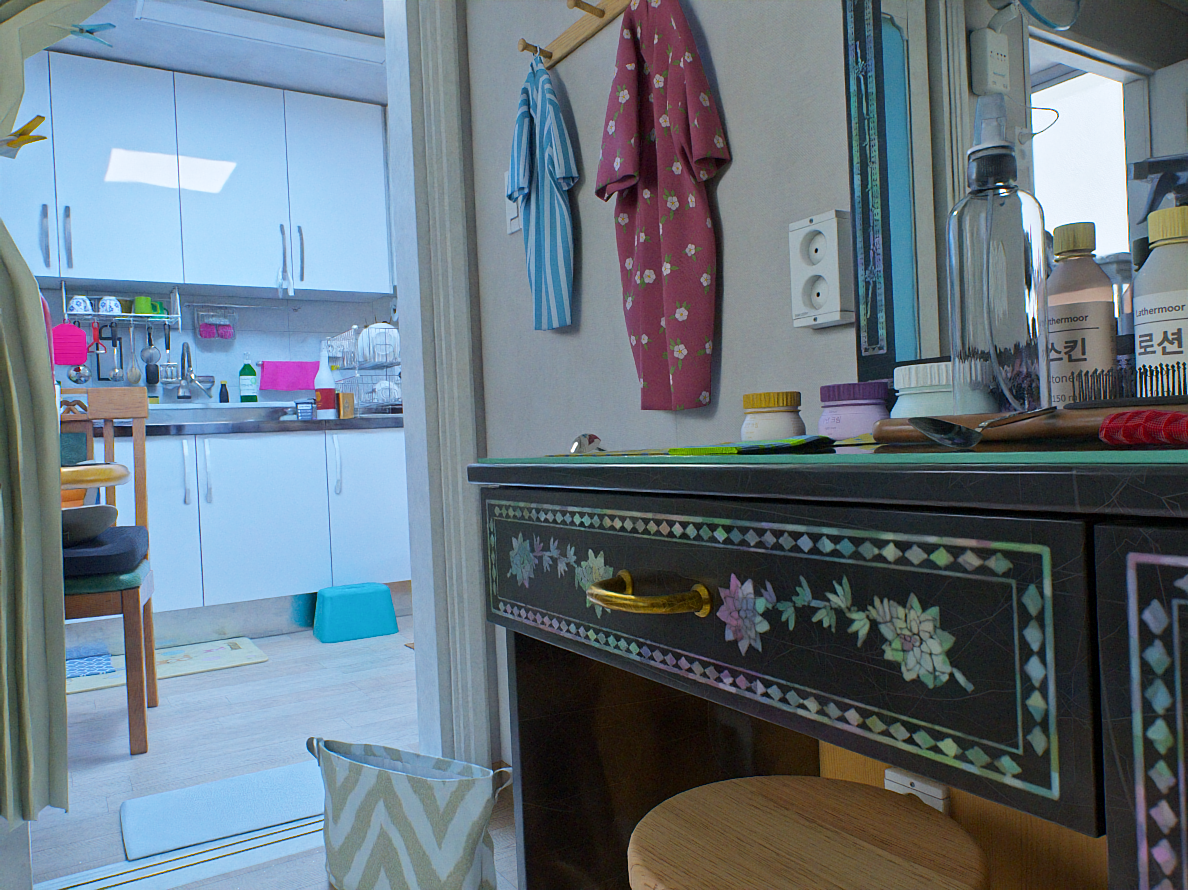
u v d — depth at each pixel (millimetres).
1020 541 367
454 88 1778
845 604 449
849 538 445
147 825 1715
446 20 1771
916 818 681
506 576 784
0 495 1316
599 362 1442
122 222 3457
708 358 1164
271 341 4027
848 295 962
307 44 3319
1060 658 355
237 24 3139
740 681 521
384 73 3715
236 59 3520
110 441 2555
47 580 1370
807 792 740
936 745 407
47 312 1579
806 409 1056
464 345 1781
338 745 1533
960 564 392
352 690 2649
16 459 1348
